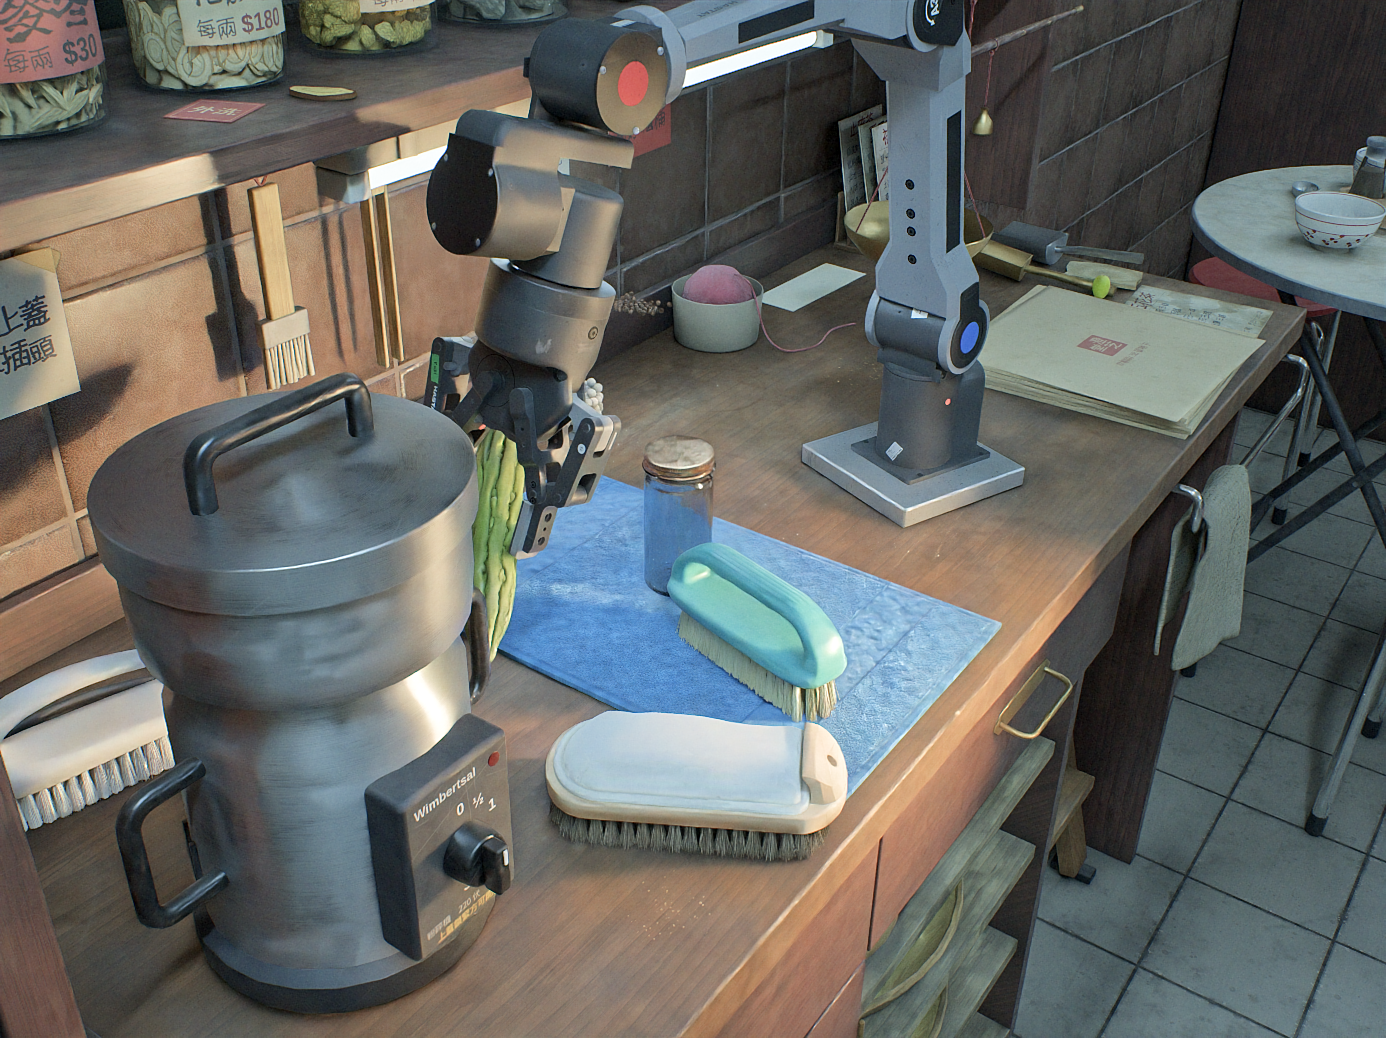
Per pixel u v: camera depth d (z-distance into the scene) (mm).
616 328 1399
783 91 1556
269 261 981
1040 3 1569
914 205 1052
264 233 970
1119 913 1912
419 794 629
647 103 764
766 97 1531
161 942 743
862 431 1236
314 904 661
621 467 1210
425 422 666
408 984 698
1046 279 1621
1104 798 1968
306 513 591
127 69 848
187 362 1001
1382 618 2542
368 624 588
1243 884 1962
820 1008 941
